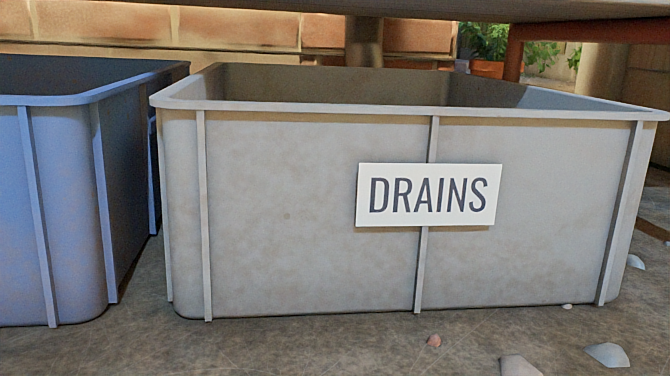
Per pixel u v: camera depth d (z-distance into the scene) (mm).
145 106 407
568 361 294
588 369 288
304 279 318
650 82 852
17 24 835
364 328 318
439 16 720
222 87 636
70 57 625
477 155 310
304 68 672
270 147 289
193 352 286
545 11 526
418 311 332
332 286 322
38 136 269
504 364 282
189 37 879
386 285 328
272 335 306
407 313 338
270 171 294
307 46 916
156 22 867
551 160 319
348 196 306
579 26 640
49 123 268
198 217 295
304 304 323
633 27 544
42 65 623
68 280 295
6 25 831
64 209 283
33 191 272
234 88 666
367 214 304
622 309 357
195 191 290
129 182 374
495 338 314
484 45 1416
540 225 332
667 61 805
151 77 419
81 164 283
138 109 401
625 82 912
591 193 331
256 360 282
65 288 296
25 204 278
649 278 408
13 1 824
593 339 318
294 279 317
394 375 275
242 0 581
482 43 1422
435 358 291
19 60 618
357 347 298
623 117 311
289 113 285
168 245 320
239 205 297
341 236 313
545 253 339
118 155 347
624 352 299
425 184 304
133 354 282
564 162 321
